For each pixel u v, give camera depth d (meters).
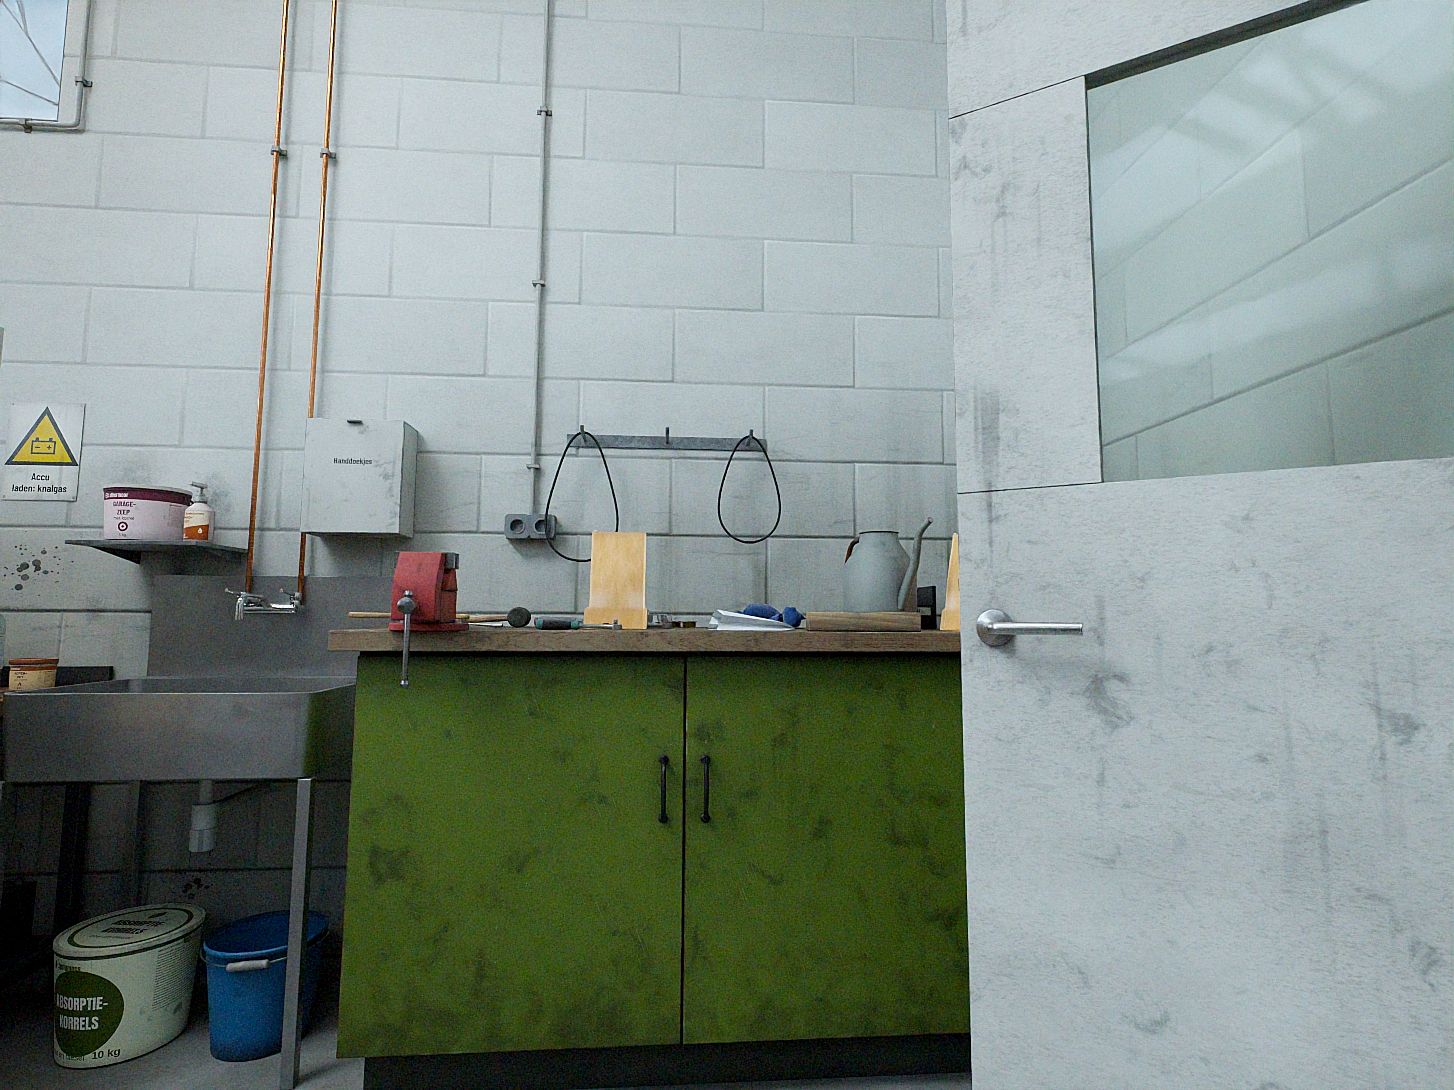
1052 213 1.105
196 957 1.972
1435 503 0.864
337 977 2.205
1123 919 0.984
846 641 1.712
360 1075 1.756
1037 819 1.045
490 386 2.407
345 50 2.475
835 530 2.451
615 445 2.415
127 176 2.379
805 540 2.440
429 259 2.430
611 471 2.411
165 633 2.244
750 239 2.528
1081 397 1.063
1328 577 0.907
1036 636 1.066
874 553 1.983
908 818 1.734
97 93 2.397
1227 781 0.940
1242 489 0.958
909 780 1.742
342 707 1.943
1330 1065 0.869
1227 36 1.026
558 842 1.668
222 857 2.211
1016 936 1.046
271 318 2.372
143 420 2.312
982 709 1.094
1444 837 0.837
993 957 1.059
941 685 1.770
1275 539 0.937
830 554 2.443
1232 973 0.922
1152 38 1.057
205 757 1.753
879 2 2.645
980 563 1.114
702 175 2.532
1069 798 1.028
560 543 2.377
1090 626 1.033
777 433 2.467
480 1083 1.691
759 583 2.415
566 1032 1.631
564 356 2.435
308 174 2.425
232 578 2.273
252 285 2.377
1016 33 1.155
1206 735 0.955
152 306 2.347
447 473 2.369
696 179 2.529
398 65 2.485
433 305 2.417
